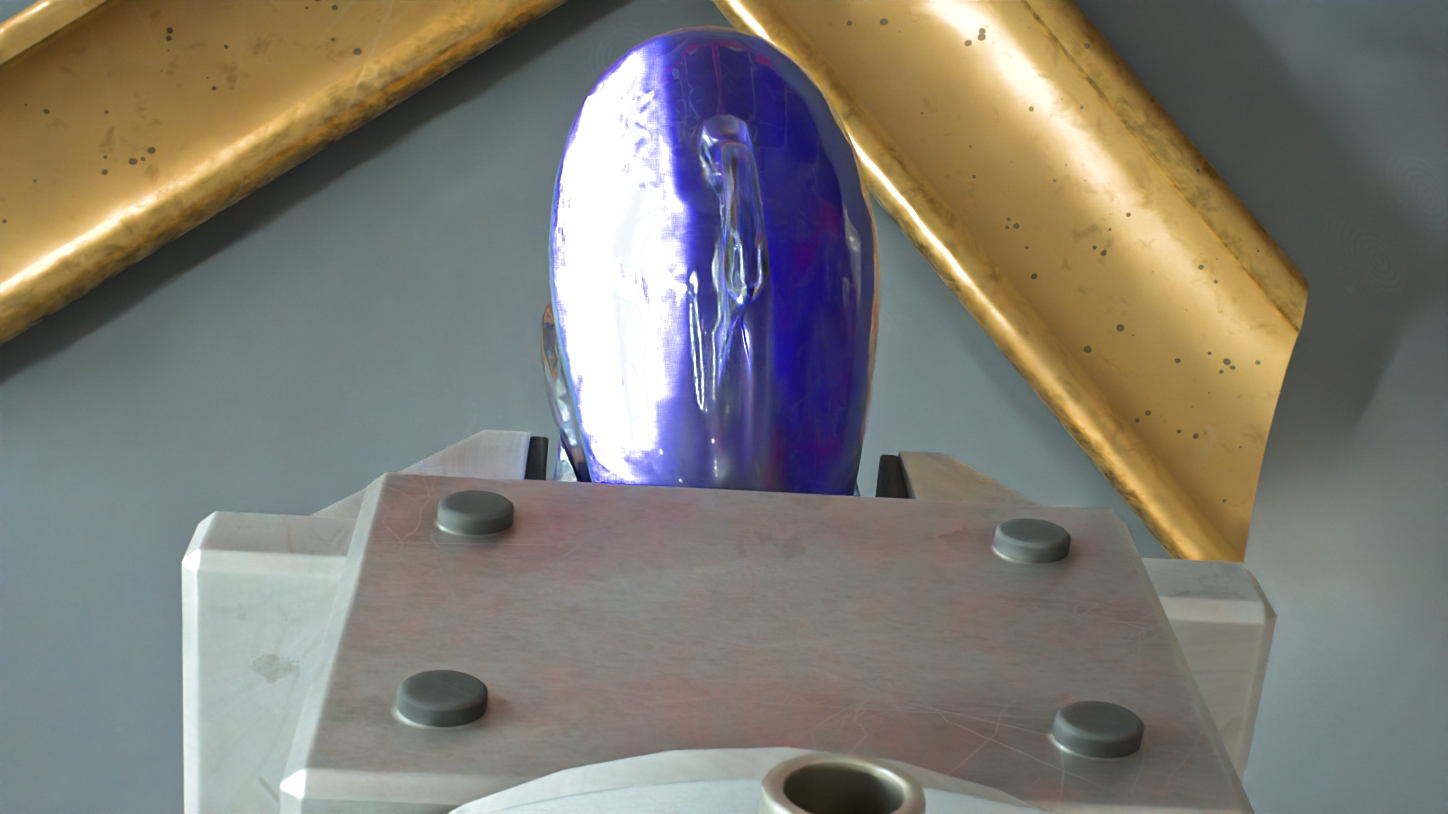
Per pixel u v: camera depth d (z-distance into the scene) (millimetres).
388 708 171
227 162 413
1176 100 436
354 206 432
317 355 430
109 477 428
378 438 429
